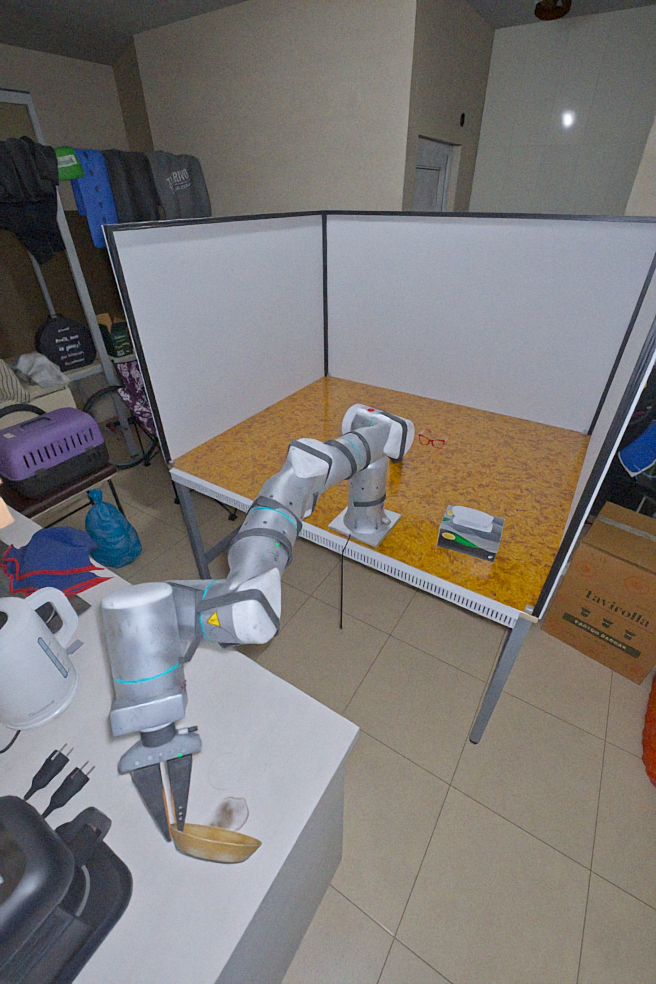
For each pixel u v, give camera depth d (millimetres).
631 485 2115
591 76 2878
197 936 618
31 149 2288
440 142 3010
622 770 1589
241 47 2690
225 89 2880
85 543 1366
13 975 495
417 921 1261
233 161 3115
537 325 1954
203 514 2900
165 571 2466
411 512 1573
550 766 1606
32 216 2396
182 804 648
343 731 861
